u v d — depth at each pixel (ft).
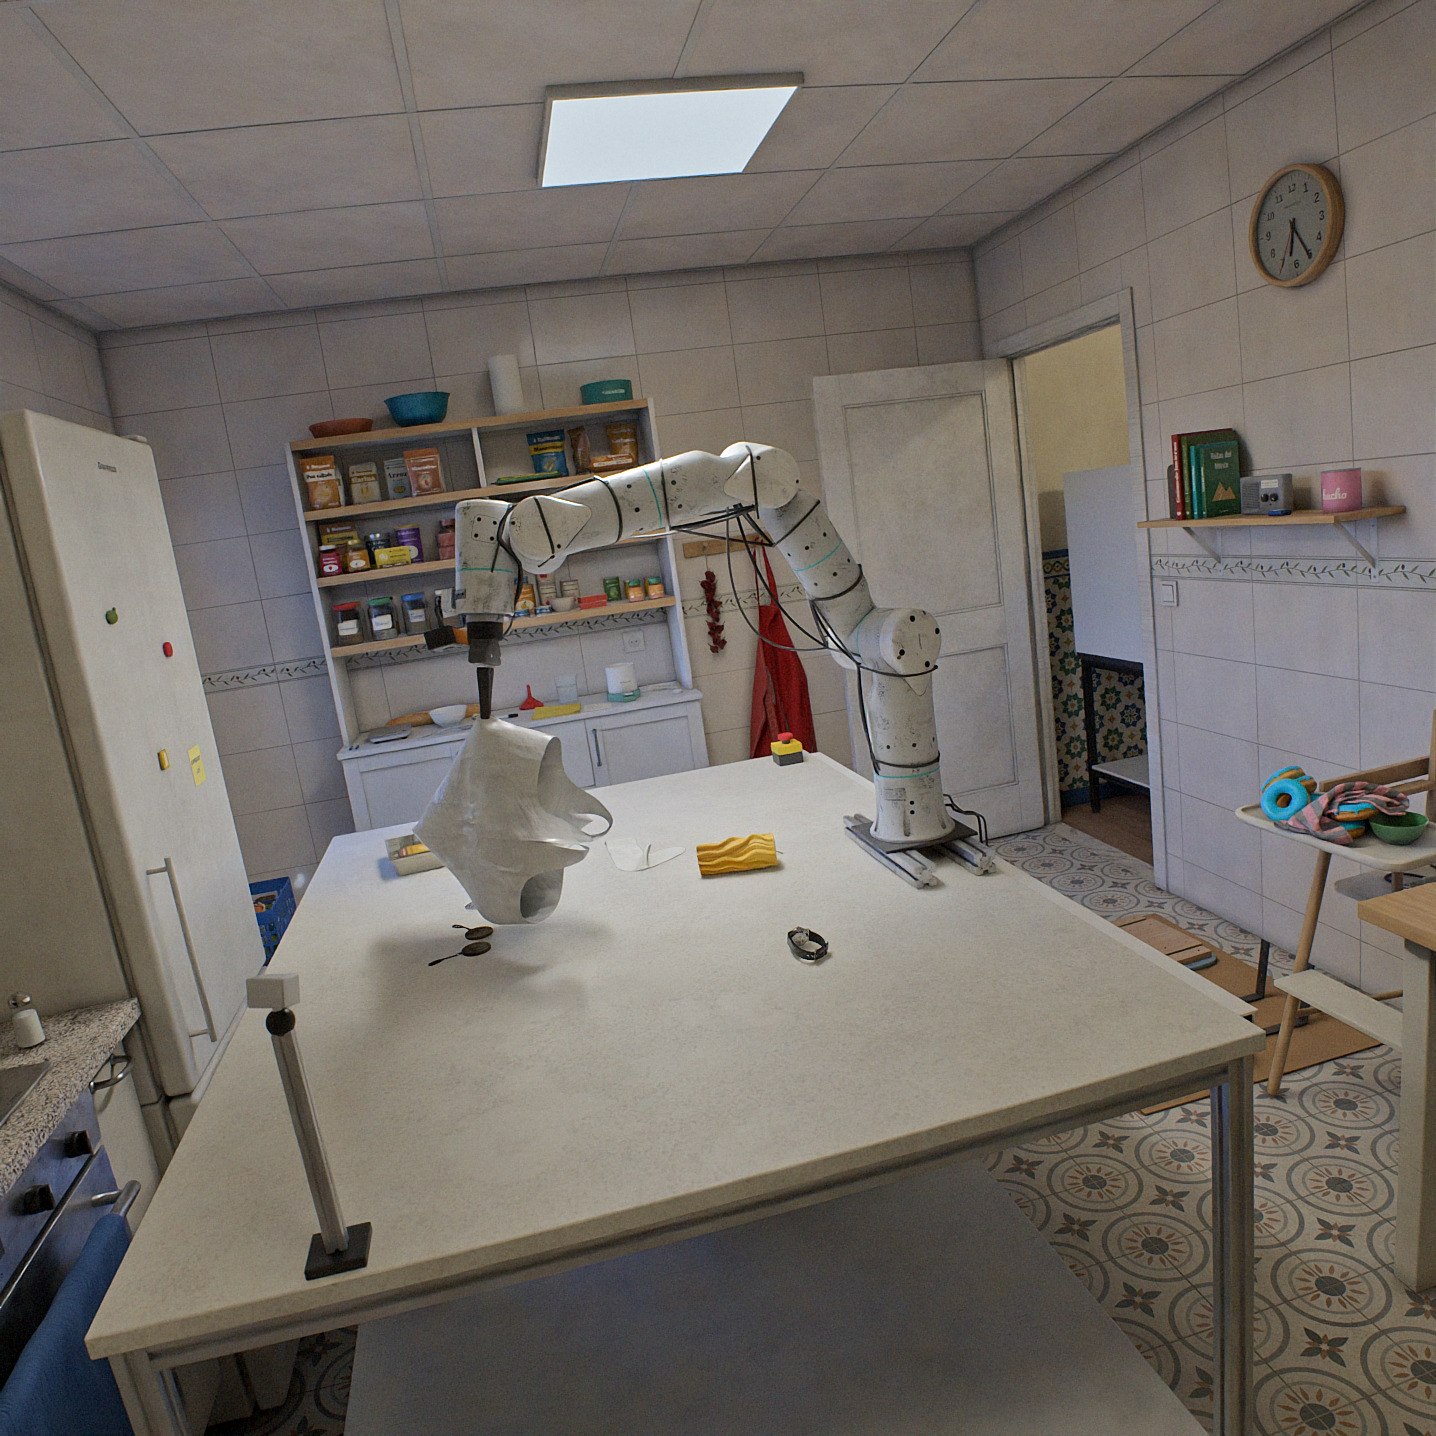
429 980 5.478
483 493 12.334
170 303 11.308
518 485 12.405
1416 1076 5.634
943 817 6.257
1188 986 4.311
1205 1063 3.840
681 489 5.413
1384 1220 6.471
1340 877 9.367
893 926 5.368
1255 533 9.728
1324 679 9.175
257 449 12.626
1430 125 7.120
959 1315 5.336
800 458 14.076
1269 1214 6.708
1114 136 10.023
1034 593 14.479
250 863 13.394
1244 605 10.056
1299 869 9.894
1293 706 9.621
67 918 5.346
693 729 12.941
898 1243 5.945
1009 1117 3.672
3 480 4.992
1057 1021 4.192
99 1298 4.104
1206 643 10.730
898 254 13.909
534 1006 5.003
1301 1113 7.700
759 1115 3.829
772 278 13.611
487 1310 5.834
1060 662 15.388
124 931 5.420
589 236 11.230
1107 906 11.985
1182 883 11.857
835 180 10.408
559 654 13.814
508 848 5.454
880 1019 4.421
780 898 5.979
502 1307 5.844
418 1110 4.177
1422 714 8.172
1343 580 8.758
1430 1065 5.559
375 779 12.246
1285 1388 5.381
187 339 12.257
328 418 12.743
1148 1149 7.579
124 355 12.136
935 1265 5.725
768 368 13.790
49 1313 3.839
